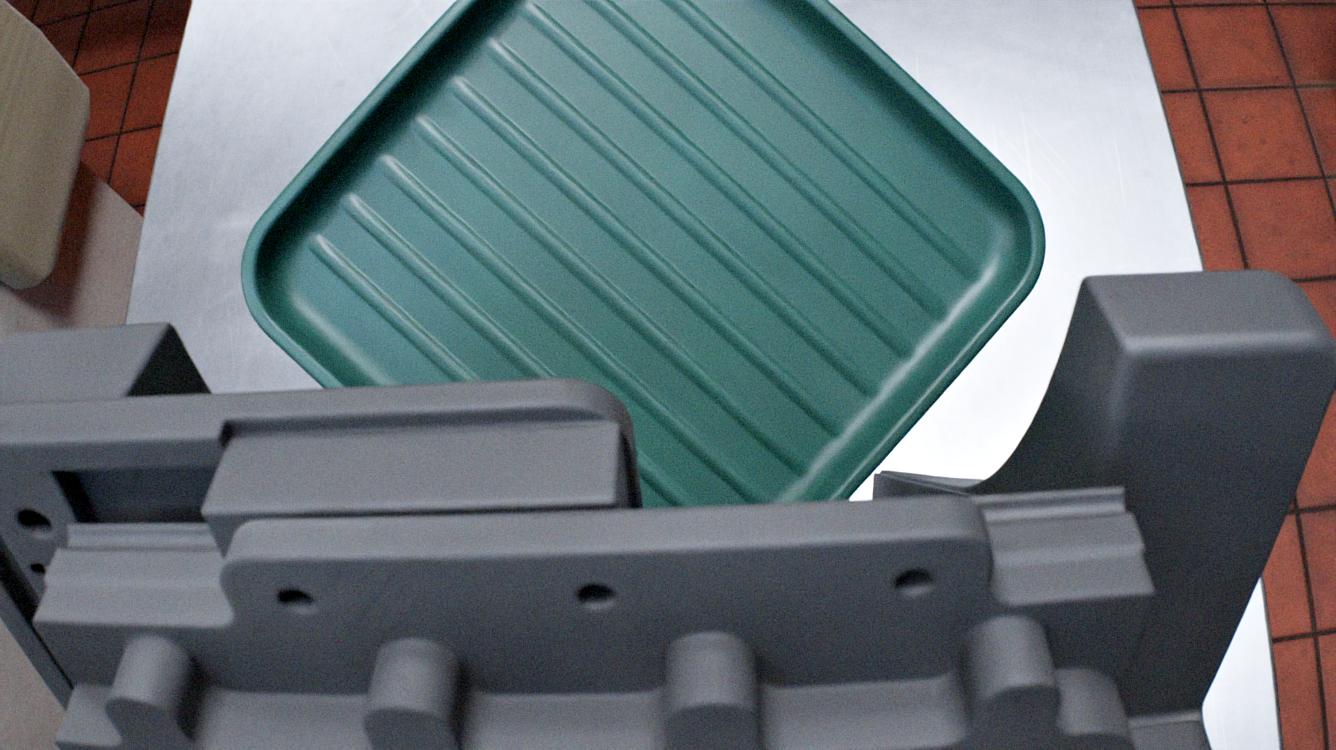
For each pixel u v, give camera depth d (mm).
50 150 1334
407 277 184
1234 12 1626
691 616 74
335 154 176
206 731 77
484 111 183
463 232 183
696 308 186
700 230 185
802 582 71
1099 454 90
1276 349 82
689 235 186
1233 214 1507
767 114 186
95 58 1974
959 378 546
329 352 182
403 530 72
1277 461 90
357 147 180
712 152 186
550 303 185
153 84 1916
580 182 185
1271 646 475
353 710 79
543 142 184
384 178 183
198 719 77
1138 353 83
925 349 188
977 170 183
